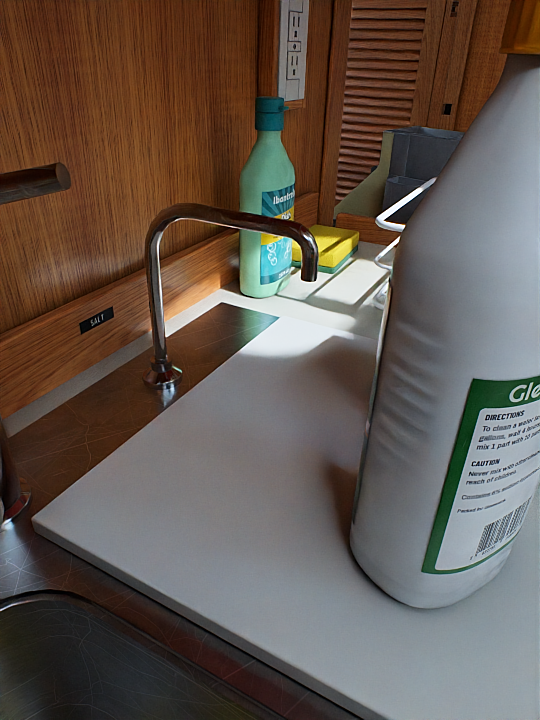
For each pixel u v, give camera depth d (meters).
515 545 0.296
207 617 0.255
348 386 0.431
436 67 1.617
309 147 0.776
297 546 0.292
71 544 0.293
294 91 0.647
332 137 0.819
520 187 0.168
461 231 0.177
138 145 0.473
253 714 0.230
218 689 0.238
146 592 0.274
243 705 0.233
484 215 0.173
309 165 0.792
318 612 0.258
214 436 0.372
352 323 0.560
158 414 0.412
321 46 0.726
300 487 0.331
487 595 0.268
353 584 0.272
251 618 0.254
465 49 1.478
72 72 0.394
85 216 0.442
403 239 0.199
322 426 0.384
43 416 0.406
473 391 0.191
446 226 0.182
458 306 0.181
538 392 0.197
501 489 0.221
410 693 0.227
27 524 0.315
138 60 0.447
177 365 0.475
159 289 0.410
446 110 1.587
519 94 0.170
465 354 0.187
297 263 0.692
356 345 0.490
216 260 0.607
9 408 0.406
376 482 0.244
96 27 0.402
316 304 0.599
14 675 0.290
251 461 0.350
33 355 0.413
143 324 0.522
